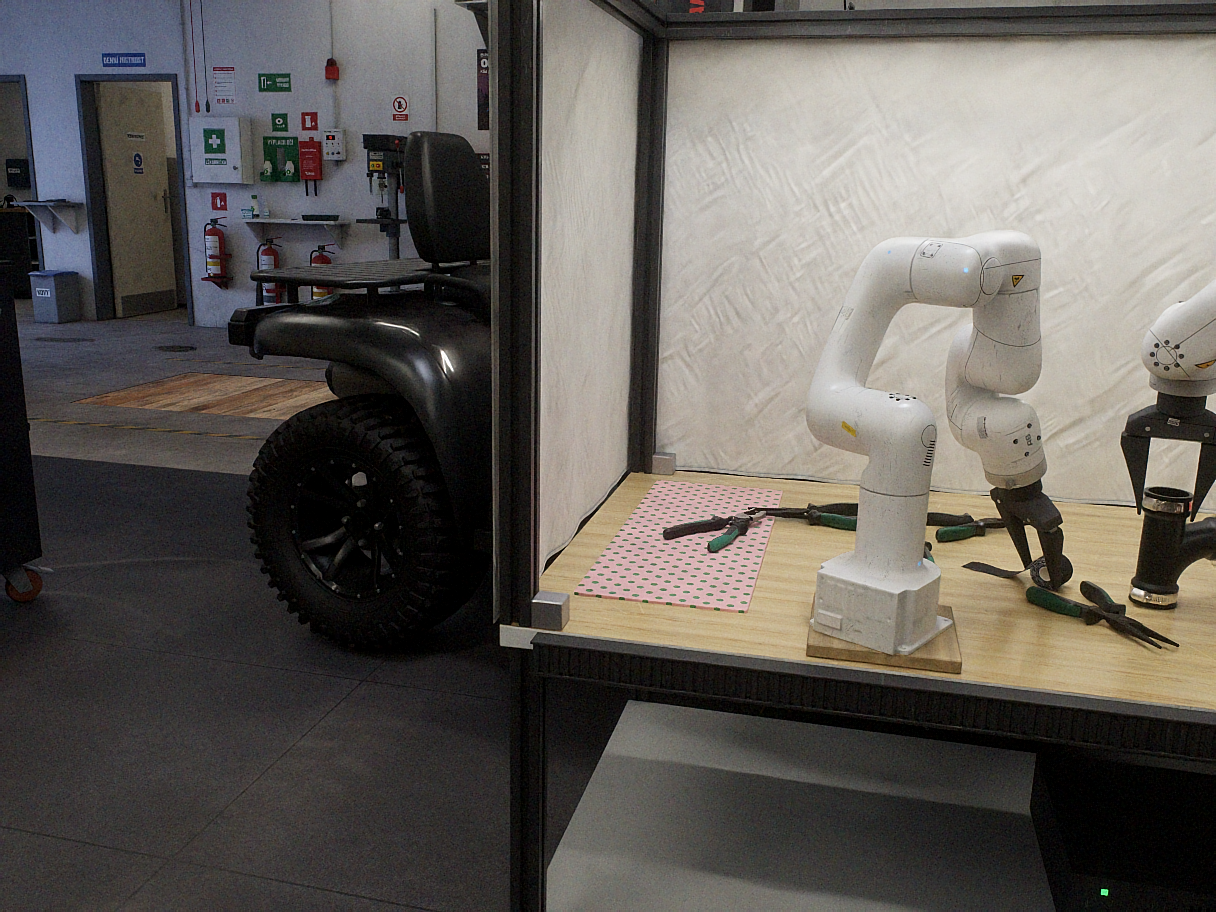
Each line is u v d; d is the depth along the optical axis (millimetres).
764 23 1820
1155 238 1787
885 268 1301
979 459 1930
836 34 1788
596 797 1799
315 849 2026
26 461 3092
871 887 1579
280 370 7214
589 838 1685
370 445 2673
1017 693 1174
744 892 1562
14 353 3017
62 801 2166
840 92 1853
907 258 1278
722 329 1996
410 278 2881
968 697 1170
